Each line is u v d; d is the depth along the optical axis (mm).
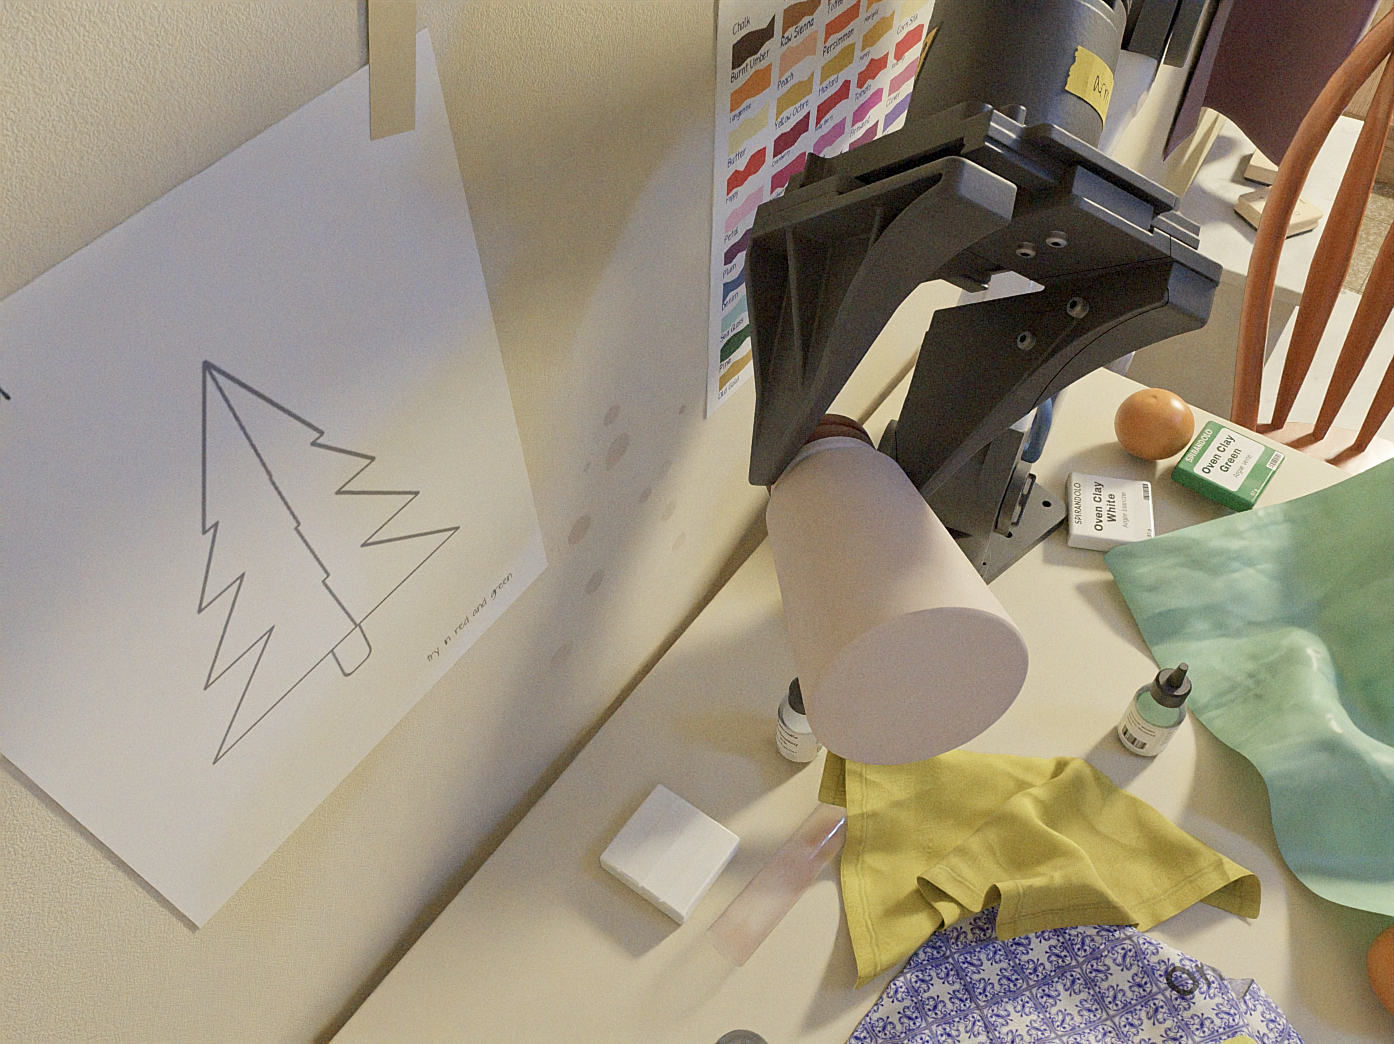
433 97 357
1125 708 684
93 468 316
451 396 435
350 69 327
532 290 449
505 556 525
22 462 297
